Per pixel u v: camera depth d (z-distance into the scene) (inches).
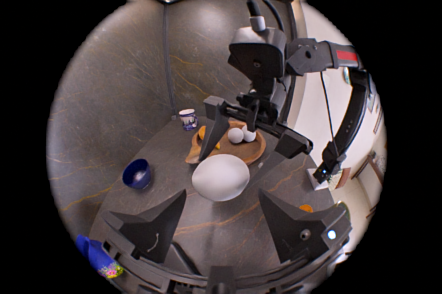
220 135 5.91
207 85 21.46
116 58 5.17
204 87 21.88
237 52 2.22
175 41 13.51
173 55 16.28
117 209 6.51
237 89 21.11
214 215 7.82
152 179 10.87
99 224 3.63
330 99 12.18
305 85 13.43
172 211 2.67
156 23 6.85
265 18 6.57
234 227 6.80
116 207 6.66
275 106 3.34
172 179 11.06
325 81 9.92
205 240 5.91
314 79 11.41
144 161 10.76
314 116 17.14
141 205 7.85
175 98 24.50
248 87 20.27
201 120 24.88
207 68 18.58
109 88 6.70
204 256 4.71
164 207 2.41
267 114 4.22
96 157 6.53
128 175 9.37
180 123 24.19
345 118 3.62
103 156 7.79
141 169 11.16
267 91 3.67
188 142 17.17
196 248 5.27
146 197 8.76
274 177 10.69
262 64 2.35
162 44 12.99
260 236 5.76
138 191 9.20
